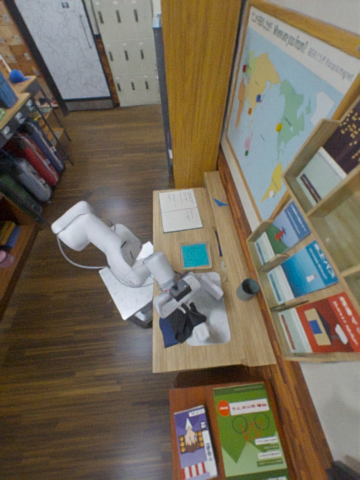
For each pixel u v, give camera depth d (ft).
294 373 1.726
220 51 2.455
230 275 2.645
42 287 5.610
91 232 1.990
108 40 9.712
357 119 0.883
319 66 1.180
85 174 8.528
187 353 2.504
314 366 1.506
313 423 1.513
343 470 1.022
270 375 2.293
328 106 1.139
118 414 4.001
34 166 6.913
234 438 2.016
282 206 1.714
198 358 2.470
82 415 4.007
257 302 2.431
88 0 8.616
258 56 1.920
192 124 3.222
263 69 1.845
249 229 2.550
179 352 2.512
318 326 1.226
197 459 1.886
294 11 1.350
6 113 5.590
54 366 4.505
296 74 1.391
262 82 1.885
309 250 1.328
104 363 4.514
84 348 4.699
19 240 6.100
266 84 1.814
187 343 2.568
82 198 7.668
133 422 3.926
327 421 1.413
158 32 4.601
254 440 2.004
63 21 8.892
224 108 3.048
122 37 9.663
